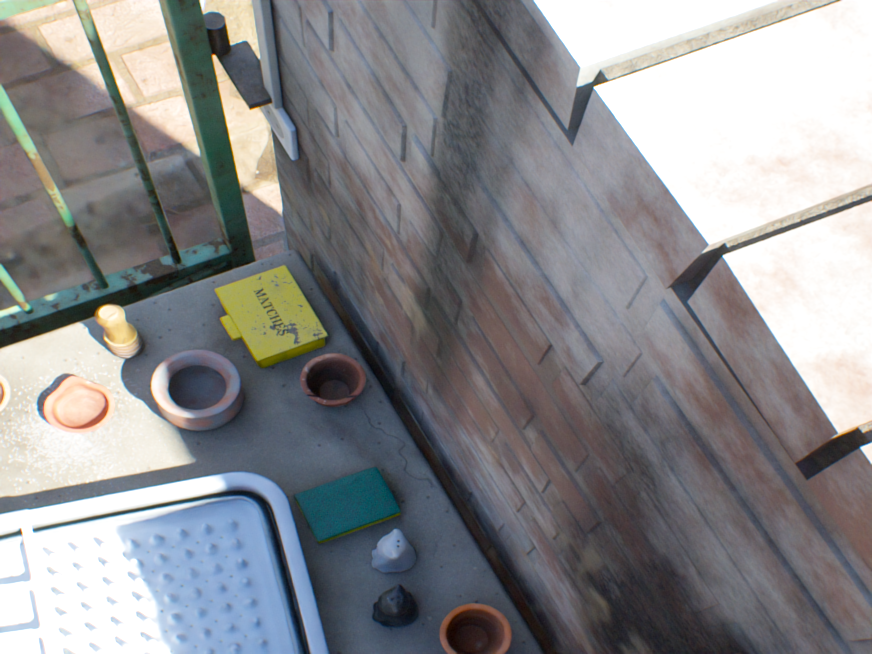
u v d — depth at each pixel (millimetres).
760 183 742
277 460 1791
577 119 821
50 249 2780
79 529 1693
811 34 775
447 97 996
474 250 1163
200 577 1697
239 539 1715
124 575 1693
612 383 998
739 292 726
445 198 1141
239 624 1680
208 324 1850
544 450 1282
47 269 2769
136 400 1810
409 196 1261
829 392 703
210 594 1690
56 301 2076
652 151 746
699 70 764
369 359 1969
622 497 1114
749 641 1023
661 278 799
